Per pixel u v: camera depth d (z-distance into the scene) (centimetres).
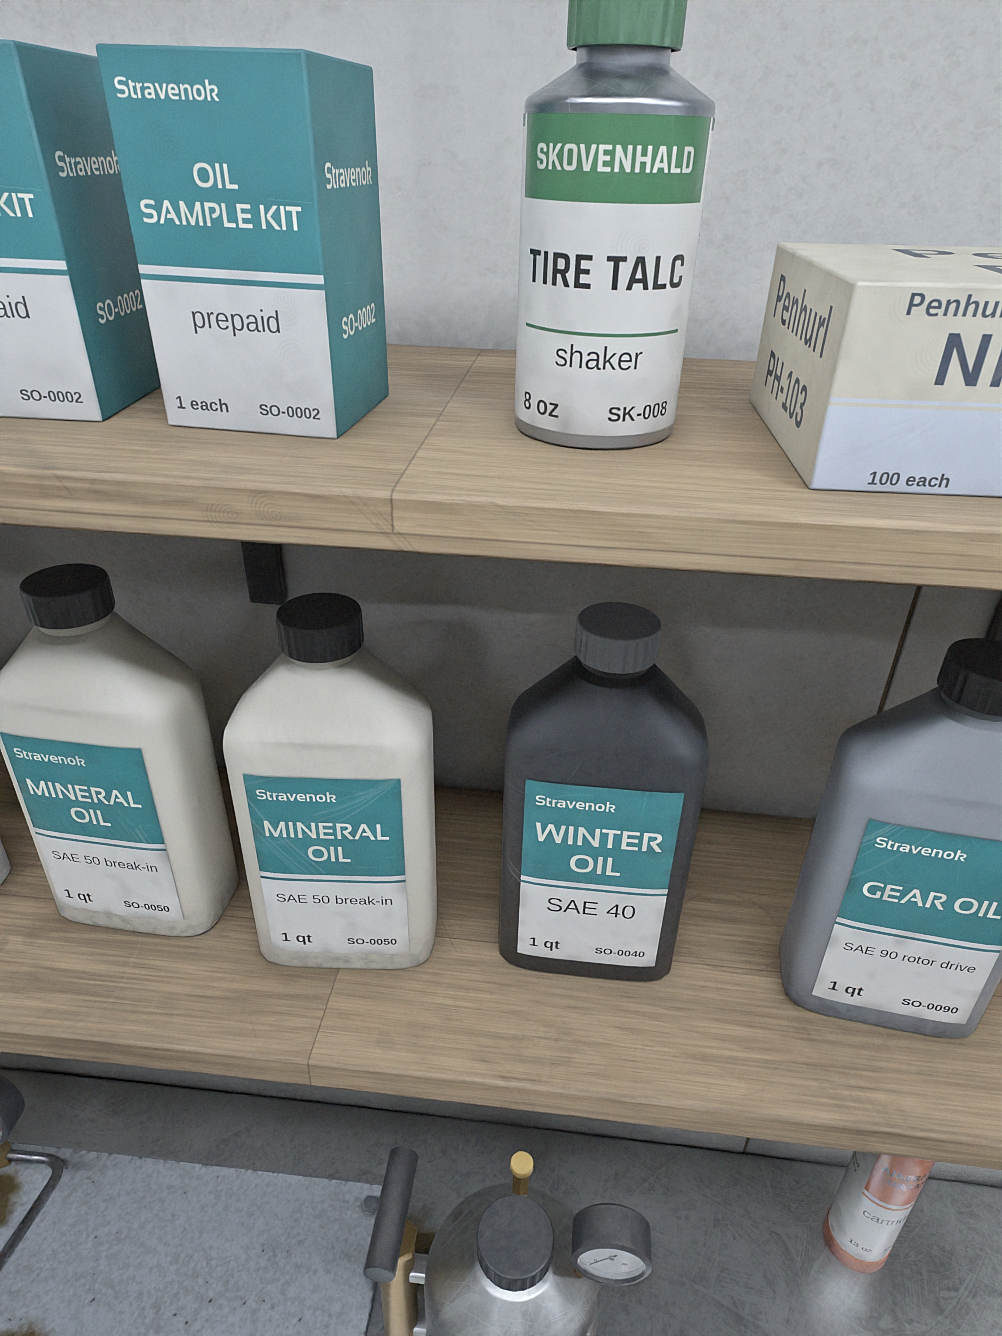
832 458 28.6
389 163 44.1
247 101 27.5
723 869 58.5
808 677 57.3
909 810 40.4
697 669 57.9
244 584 58.2
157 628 60.9
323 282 29.9
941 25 39.1
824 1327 74.1
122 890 50.6
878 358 26.9
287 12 41.4
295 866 46.1
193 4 41.6
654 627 40.6
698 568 28.4
